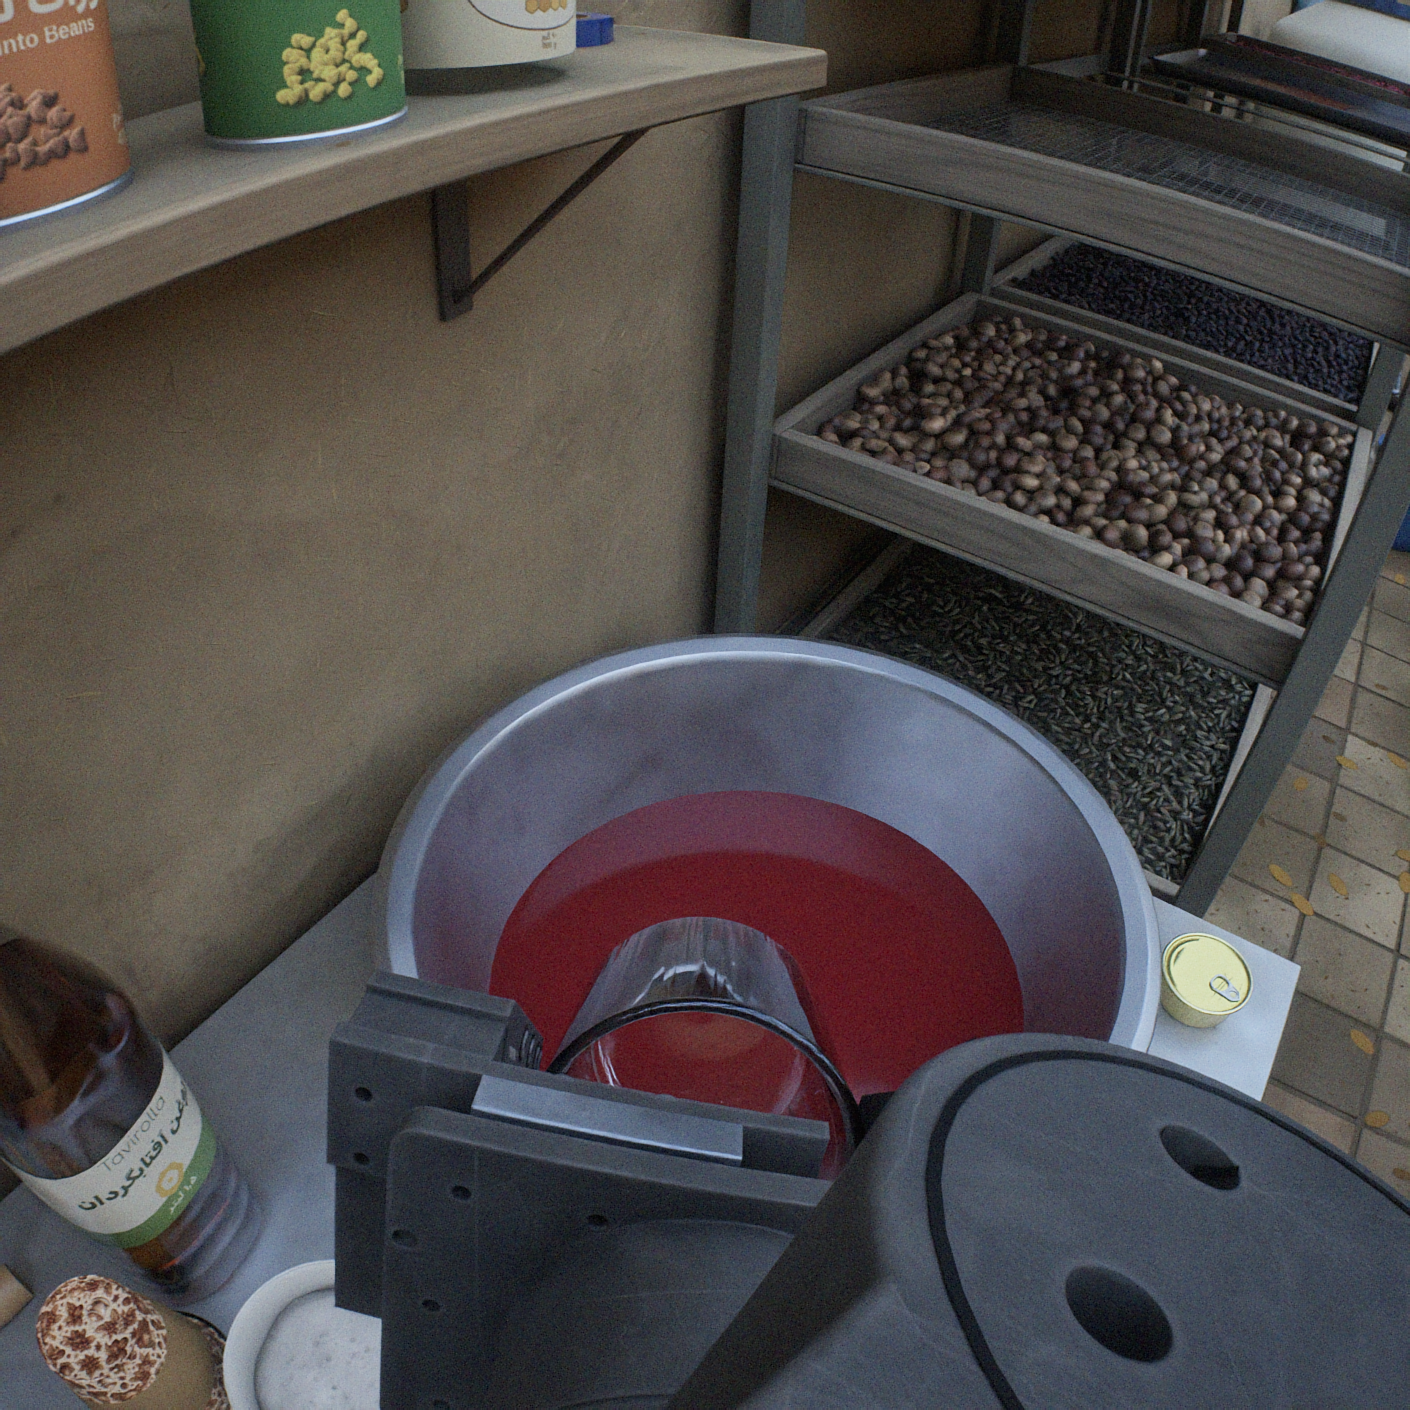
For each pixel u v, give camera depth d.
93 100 0.265
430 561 0.690
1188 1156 0.070
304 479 0.570
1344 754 2.125
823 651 0.740
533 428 0.723
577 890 0.710
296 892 0.702
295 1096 0.616
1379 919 1.781
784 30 0.676
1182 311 1.286
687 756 0.765
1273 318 1.316
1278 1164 0.070
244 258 0.474
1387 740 2.161
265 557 0.568
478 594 0.748
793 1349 0.051
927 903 0.711
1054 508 0.891
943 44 0.992
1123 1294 0.052
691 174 0.746
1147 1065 0.077
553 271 0.670
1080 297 1.329
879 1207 0.051
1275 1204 0.064
